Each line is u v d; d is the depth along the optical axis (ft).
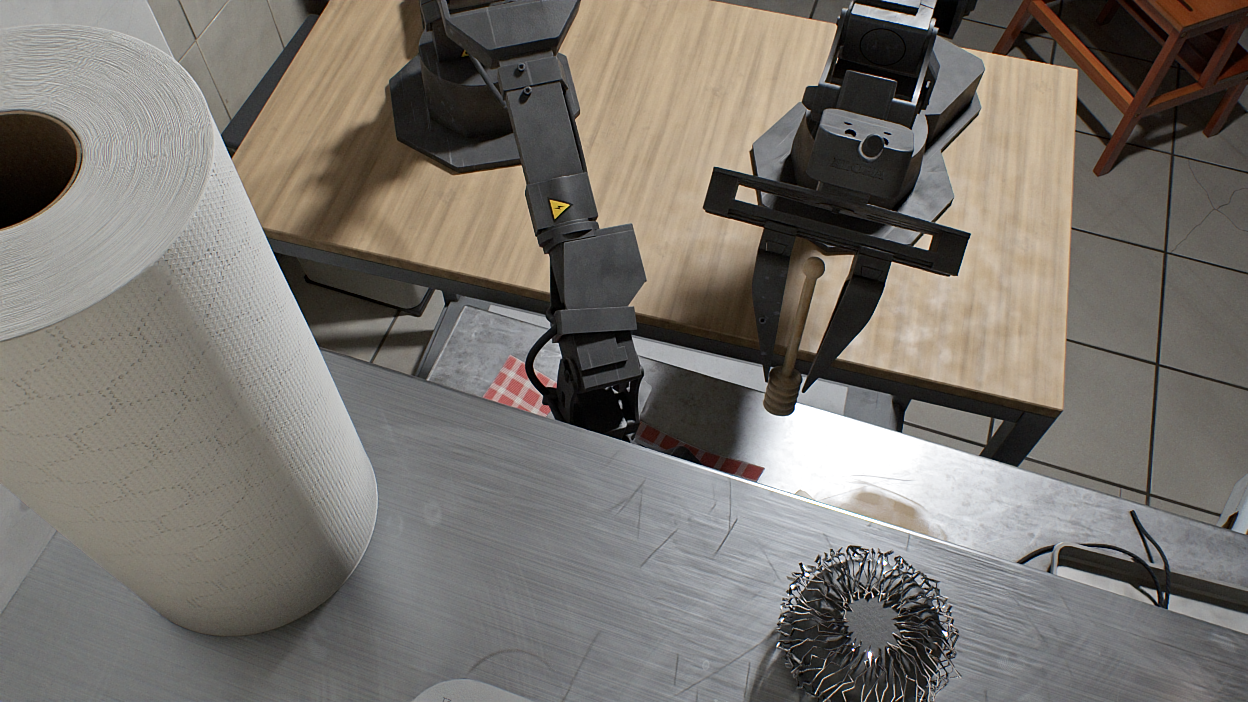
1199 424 6.566
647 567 1.478
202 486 1.062
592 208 2.420
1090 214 7.460
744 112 3.780
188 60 5.611
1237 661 1.420
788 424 3.193
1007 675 1.405
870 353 3.240
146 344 0.869
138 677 1.386
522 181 3.590
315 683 1.386
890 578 1.370
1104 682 1.403
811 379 1.990
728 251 3.443
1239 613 2.890
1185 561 2.978
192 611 1.320
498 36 2.418
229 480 1.087
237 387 1.009
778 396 2.037
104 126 0.900
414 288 6.673
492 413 1.606
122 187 0.863
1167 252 7.297
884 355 3.237
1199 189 7.603
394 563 1.476
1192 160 7.754
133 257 0.825
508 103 2.442
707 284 3.370
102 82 0.928
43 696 1.371
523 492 1.537
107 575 1.460
